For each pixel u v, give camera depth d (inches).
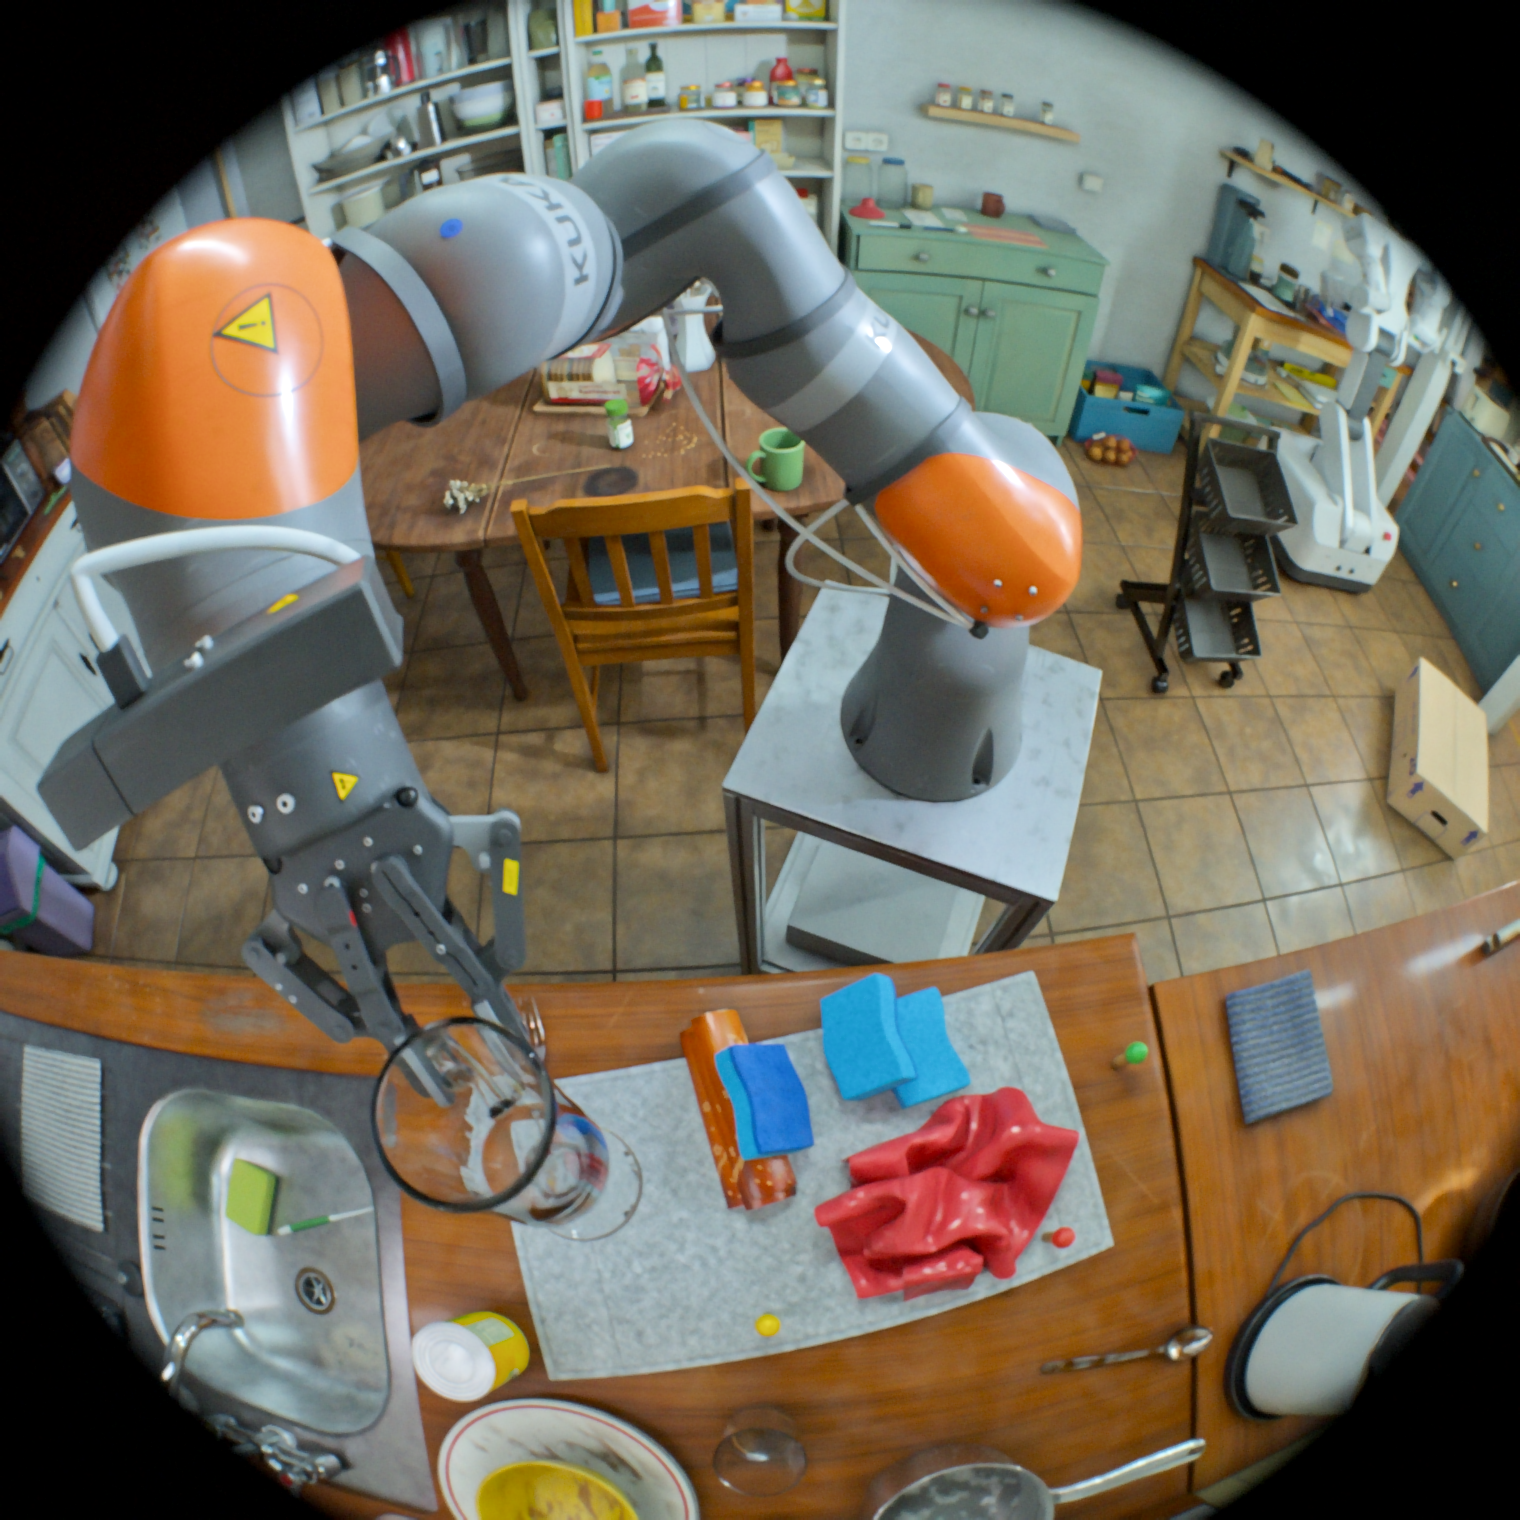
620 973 66.08
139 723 5.82
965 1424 19.85
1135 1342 20.94
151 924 66.37
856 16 55.67
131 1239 21.30
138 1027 26.52
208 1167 28.52
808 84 63.18
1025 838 36.23
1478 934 28.34
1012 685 32.97
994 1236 21.87
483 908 68.94
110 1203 22.22
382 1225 23.99
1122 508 98.84
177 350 6.13
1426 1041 25.81
